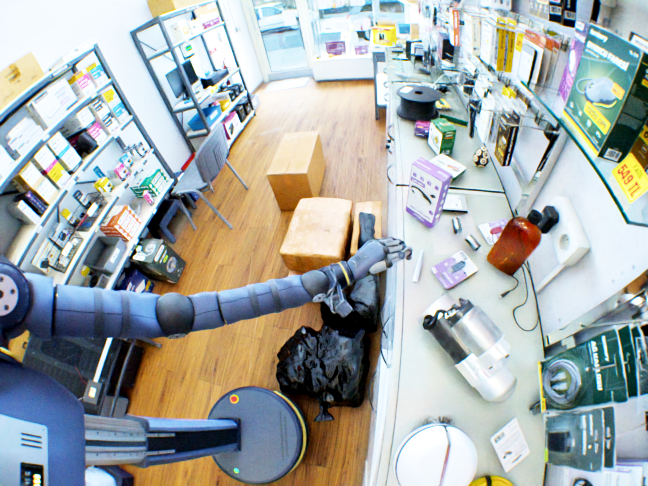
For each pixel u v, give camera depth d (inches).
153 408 53.85
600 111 7.70
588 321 13.42
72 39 39.11
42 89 35.89
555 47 12.89
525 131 25.12
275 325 64.82
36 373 8.34
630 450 5.69
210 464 45.11
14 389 6.27
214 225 89.09
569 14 9.81
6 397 5.53
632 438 6.03
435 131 33.94
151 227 83.14
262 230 84.05
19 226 38.86
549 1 9.83
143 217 72.60
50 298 9.71
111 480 35.38
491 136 26.55
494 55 21.39
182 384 57.66
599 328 12.81
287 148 80.76
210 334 65.40
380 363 29.00
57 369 35.48
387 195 85.08
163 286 76.94
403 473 12.55
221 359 60.98
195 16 85.73
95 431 14.57
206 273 77.41
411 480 11.81
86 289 12.55
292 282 21.28
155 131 86.31
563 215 17.38
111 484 34.49
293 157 77.19
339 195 88.09
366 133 108.69
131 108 58.15
